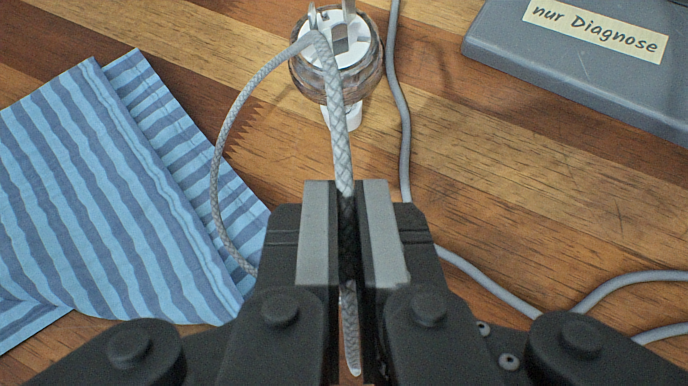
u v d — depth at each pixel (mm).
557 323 65
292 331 63
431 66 270
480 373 58
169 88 275
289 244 89
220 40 285
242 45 283
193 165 252
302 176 250
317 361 59
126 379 57
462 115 258
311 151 255
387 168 249
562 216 234
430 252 87
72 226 241
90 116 260
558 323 65
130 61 272
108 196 247
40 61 287
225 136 227
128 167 250
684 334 212
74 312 231
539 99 259
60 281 225
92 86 262
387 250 81
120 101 258
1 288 224
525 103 258
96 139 256
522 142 250
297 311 65
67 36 293
